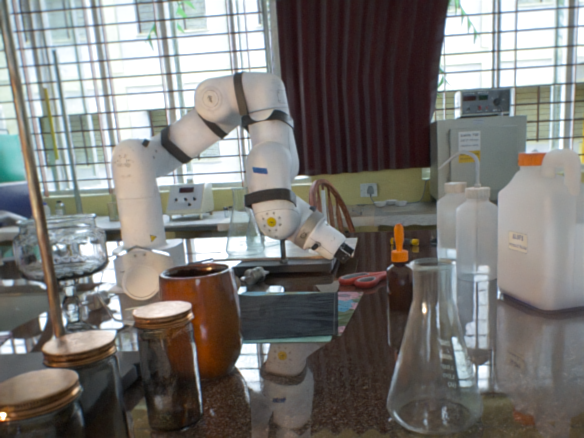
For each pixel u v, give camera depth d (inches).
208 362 22.98
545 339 26.14
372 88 135.16
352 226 114.88
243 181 150.03
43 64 147.23
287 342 27.64
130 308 31.68
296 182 153.87
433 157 131.39
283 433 18.77
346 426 19.01
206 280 22.39
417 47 135.01
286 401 21.15
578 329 27.24
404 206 136.83
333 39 134.56
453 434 18.11
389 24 135.06
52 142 151.54
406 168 140.56
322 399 21.15
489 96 125.74
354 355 25.44
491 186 119.15
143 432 19.36
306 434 18.62
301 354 25.92
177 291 22.30
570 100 142.93
